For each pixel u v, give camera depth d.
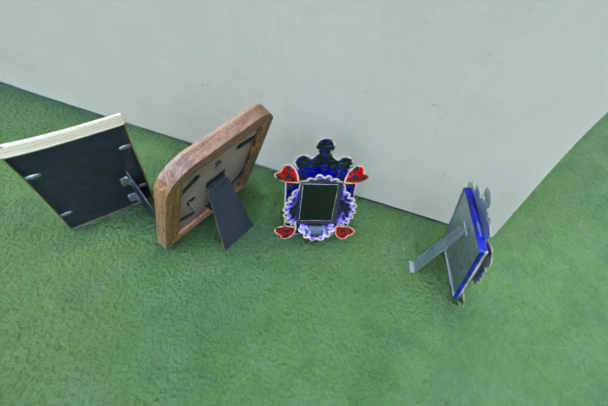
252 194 0.647
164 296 0.525
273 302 0.532
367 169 0.602
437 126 0.499
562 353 0.519
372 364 0.491
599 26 0.365
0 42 0.676
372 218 0.635
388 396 0.468
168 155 0.687
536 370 0.502
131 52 0.584
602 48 0.376
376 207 0.650
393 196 0.629
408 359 0.498
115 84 0.653
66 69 0.668
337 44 0.459
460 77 0.438
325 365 0.486
